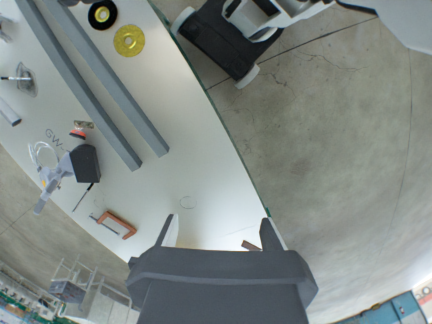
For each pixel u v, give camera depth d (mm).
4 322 10792
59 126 639
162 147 629
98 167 713
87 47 449
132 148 682
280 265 95
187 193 789
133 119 577
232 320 69
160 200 820
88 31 452
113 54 497
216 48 970
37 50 471
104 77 502
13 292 3610
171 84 549
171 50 491
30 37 442
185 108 590
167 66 518
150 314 73
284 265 94
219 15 876
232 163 696
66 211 922
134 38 466
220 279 90
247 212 836
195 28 867
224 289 86
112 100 582
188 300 80
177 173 734
